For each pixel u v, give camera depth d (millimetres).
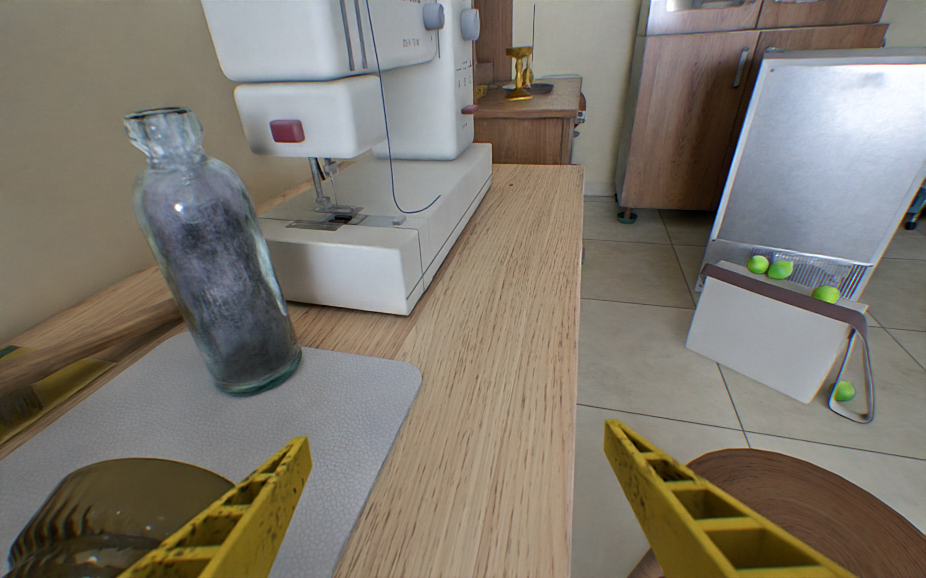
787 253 1463
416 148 551
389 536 207
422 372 307
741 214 1484
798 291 1154
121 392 301
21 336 376
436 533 207
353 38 304
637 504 102
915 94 1130
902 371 1283
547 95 1233
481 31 1591
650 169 2140
